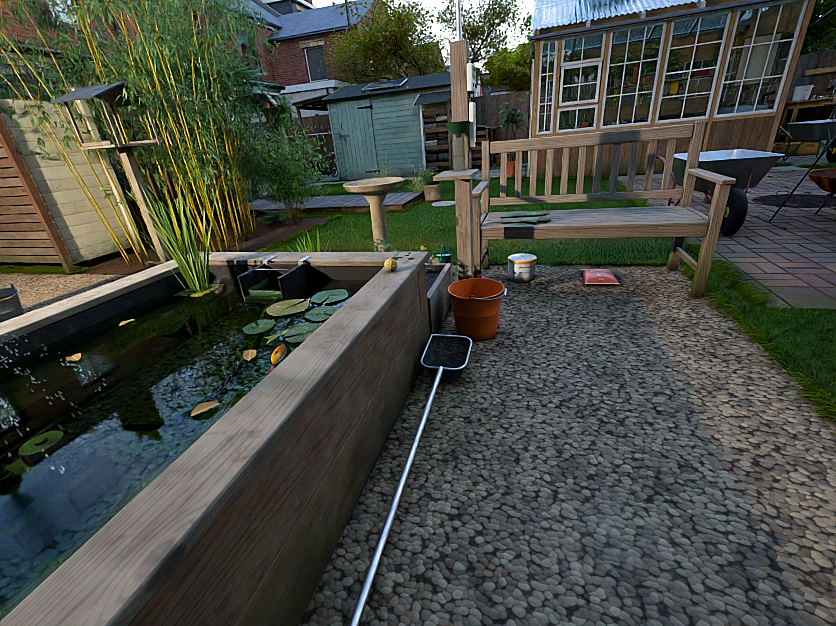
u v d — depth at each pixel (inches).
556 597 35.03
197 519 22.47
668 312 82.26
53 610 18.69
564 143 99.91
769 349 67.22
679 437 50.77
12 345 51.43
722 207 78.87
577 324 80.82
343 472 41.67
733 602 33.73
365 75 593.53
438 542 40.51
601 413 56.00
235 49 187.73
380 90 371.33
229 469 25.70
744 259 105.88
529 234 91.89
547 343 74.90
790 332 71.55
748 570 35.90
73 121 121.12
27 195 152.11
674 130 92.75
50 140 145.84
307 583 35.64
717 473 45.41
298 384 34.08
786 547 37.49
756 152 134.68
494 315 75.82
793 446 48.11
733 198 121.29
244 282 67.53
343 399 40.91
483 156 105.88
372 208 111.28
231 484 24.75
